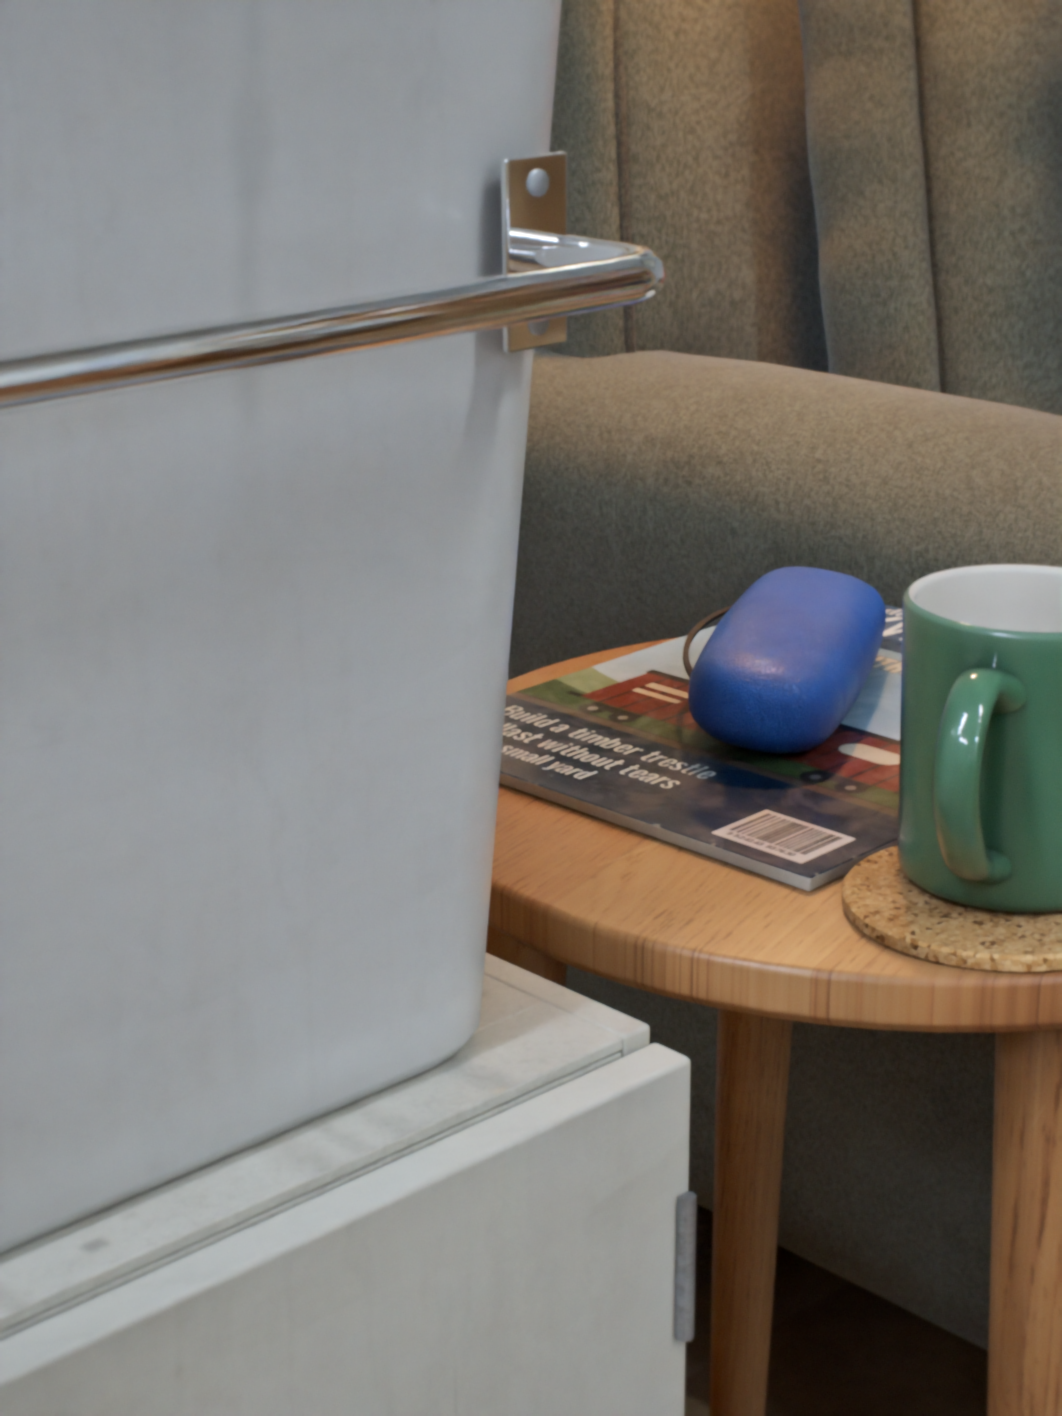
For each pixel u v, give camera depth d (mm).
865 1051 1297
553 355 1374
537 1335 728
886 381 1324
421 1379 697
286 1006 675
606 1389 757
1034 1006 768
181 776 625
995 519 1135
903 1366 1521
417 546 659
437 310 557
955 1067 1253
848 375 1343
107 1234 645
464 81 623
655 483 1279
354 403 629
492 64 628
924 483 1167
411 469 649
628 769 925
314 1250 655
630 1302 755
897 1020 770
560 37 1318
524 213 639
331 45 591
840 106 1304
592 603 1345
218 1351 639
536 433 1343
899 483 1176
